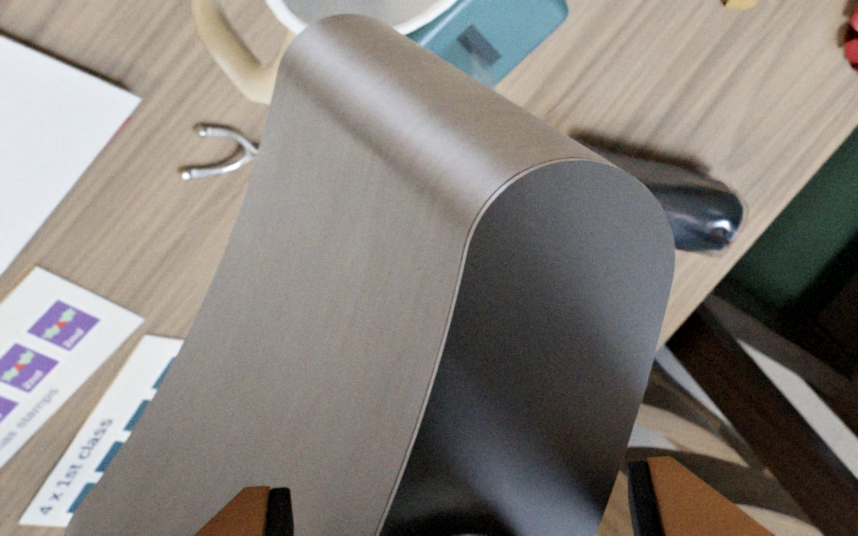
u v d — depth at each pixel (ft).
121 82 2.130
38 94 2.044
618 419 0.619
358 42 0.835
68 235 2.222
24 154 2.082
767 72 2.857
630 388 0.619
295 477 0.692
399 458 0.603
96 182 2.198
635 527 0.633
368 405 0.647
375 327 0.664
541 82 2.561
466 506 0.606
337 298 0.718
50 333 2.293
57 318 2.285
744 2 2.656
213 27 1.972
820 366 4.678
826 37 2.893
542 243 0.597
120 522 0.852
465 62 2.318
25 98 2.037
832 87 2.986
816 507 3.357
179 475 0.820
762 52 2.819
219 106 2.240
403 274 0.648
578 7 2.513
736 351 3.619
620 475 3.364
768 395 3.497
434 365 0.596
